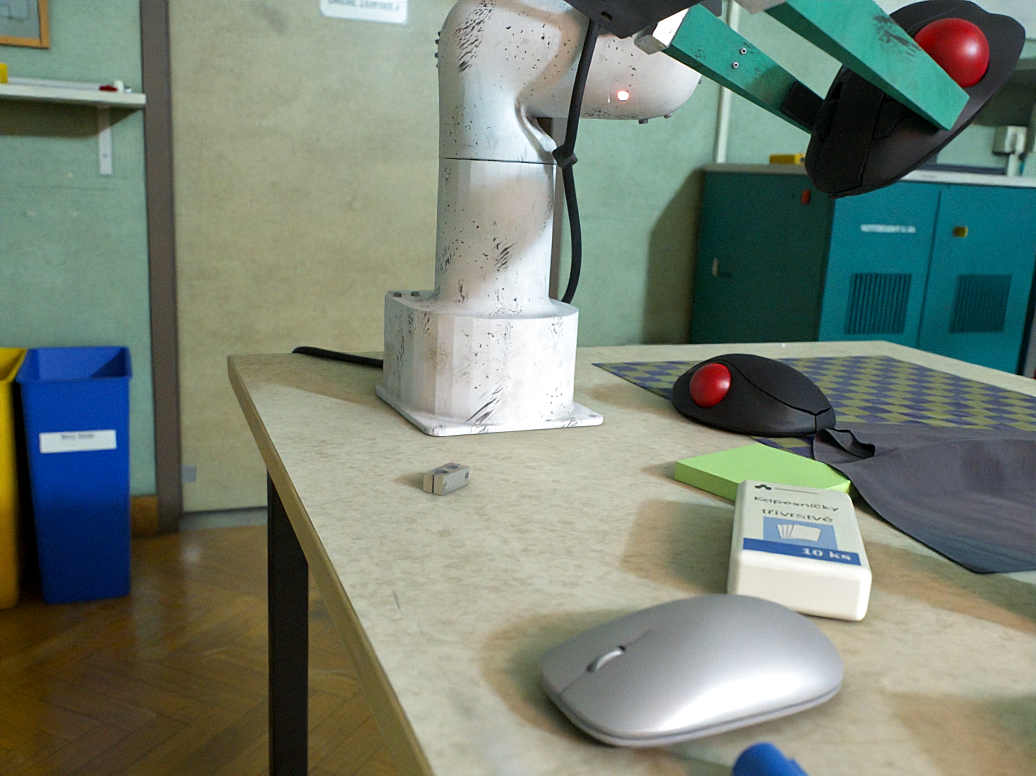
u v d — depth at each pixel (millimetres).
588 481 541
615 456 592
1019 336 2372
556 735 297
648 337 2646
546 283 658
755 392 655
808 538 405
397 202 2418
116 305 2132
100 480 1870
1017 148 2883
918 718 317
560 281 2511
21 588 1962
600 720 286
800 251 2196
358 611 371
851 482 530
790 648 313
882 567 441
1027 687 340
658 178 2545
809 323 2175
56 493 1845
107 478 1874
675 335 2676
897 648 364
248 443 2421
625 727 283
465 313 629
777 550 390
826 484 522
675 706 289
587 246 2516
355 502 489
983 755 298
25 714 1532
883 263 2166
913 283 2211
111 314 2132
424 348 635
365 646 348
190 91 2186
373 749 1489
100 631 1806
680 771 282
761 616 320
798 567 382
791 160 2315
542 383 637
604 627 323
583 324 2564
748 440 644
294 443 583
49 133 2007
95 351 2102
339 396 704
